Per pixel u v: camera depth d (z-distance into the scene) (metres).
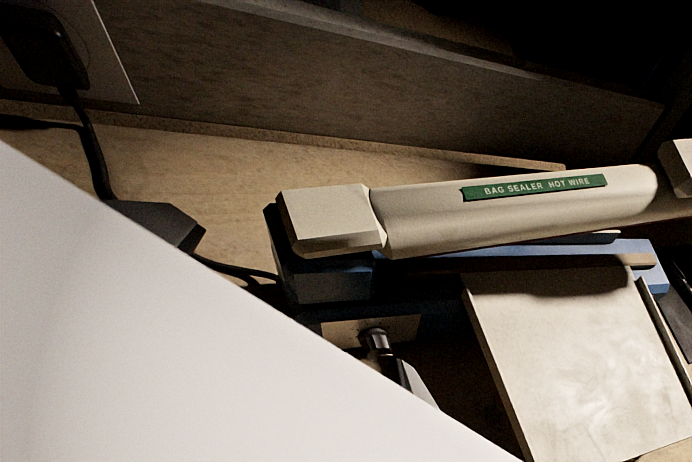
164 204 0.086
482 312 0.362
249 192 0.378
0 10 0.263
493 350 0.356
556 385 0.374
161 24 0.304
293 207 0.260
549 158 0.554
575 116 0.507
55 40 0.276
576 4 0.775
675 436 0.419
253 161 0.388
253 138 0.481
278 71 0.356
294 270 0.269
